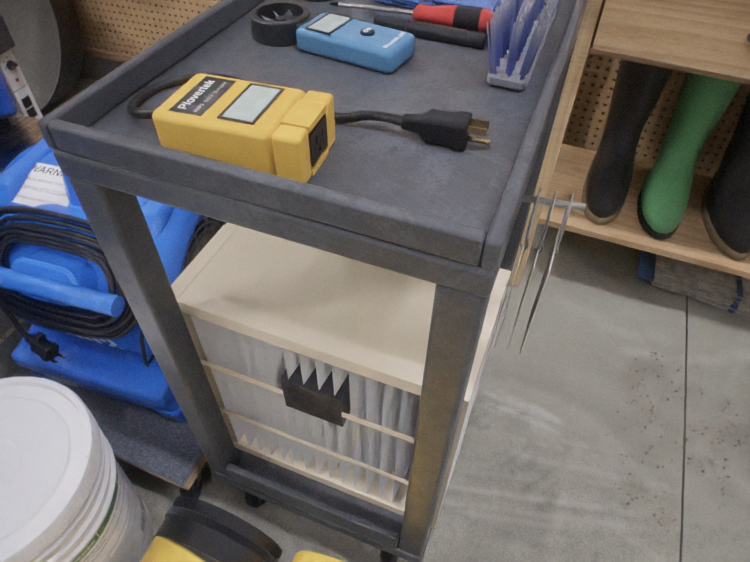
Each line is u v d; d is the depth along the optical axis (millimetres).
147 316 633
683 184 1305
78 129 445
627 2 917
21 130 1110
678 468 1150
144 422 1056
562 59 538
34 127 1117
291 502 912
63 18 1866
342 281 720
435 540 1051
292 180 400
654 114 1500
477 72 575
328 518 896
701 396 1270
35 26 2033
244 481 930
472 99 536
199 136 430
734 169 1287
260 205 420
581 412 1241
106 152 446
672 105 1465
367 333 663
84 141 447
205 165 413
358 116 490
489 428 1213
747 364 1332
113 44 2068
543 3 644
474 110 522
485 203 428
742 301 1408
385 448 807
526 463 1158
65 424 812
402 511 904
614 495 1111
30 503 733
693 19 896
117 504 877
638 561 1024
